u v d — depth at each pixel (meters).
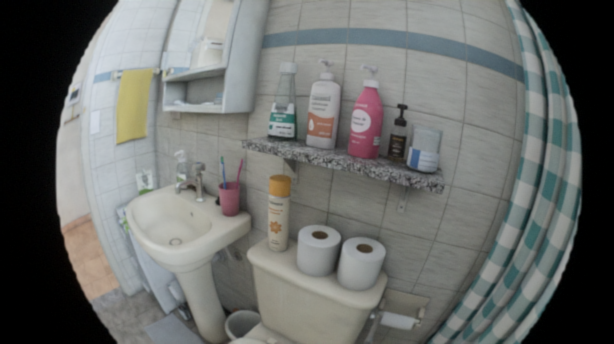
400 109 0.446
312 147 0.521
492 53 0.338
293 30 0.555
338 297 0.482
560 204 0.136
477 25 0.331
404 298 0.575
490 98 0.377
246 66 0.586
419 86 0.455
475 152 0.426
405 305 0.578
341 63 0.523
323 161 0.449
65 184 0.875
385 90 0.494
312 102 0.507
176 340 0.734
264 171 0.704
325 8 0.497
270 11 0.569
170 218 0.817
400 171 0.400
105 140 0.712
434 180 0.368
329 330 0.542
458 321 0.366
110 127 0.728
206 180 0.862
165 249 0.483
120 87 0.676
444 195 0.482
